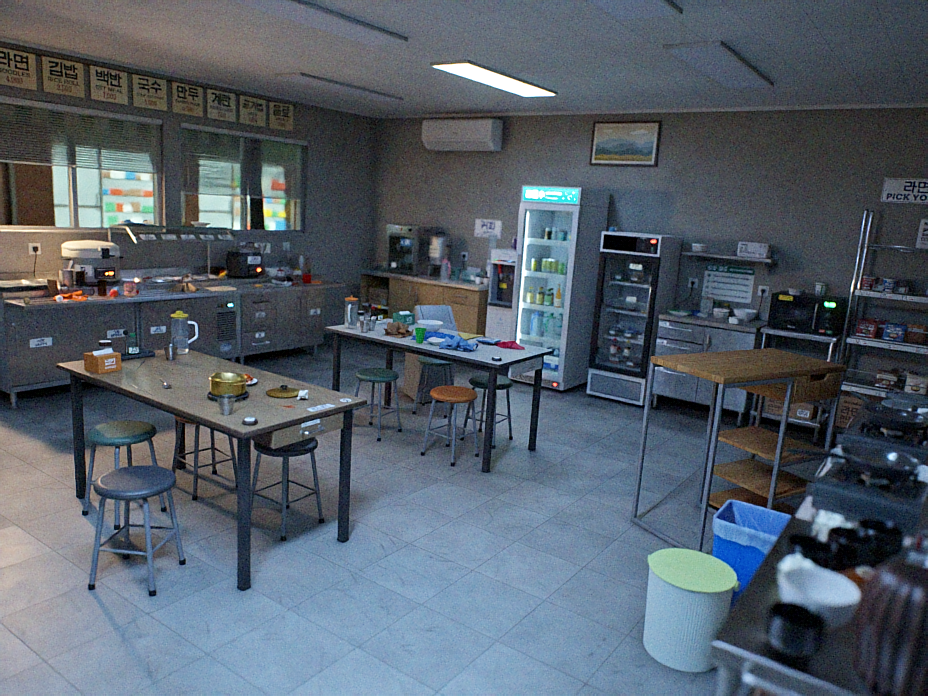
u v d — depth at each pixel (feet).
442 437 17.460
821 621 4.902
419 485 14.398
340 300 28.320
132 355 12.976
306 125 25.408
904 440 9.142
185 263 22.392
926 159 17.955
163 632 9.106
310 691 8.203
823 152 19.277
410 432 17.677
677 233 21.881
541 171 24.332
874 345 17.850
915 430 9.150
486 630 9.615
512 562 11.513
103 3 13.380
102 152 19.735
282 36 15.166
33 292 17.206
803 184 19.664
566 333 21.973
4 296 16.697
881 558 6.414
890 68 14.365
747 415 21.329
